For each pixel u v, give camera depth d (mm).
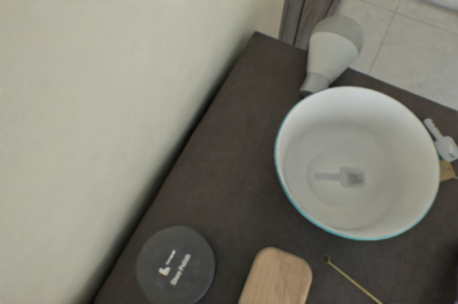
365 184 335
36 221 200
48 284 245
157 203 339
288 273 275
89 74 186
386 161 334
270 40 406
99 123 216
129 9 193
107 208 280
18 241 193
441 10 1539
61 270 254
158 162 341
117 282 314
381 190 329
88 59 180
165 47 251
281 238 324
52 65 159
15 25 133
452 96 1382
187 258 297
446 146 350
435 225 324
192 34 283
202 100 382
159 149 328
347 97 314
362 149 346
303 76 387
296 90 381
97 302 308
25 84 149
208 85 378
